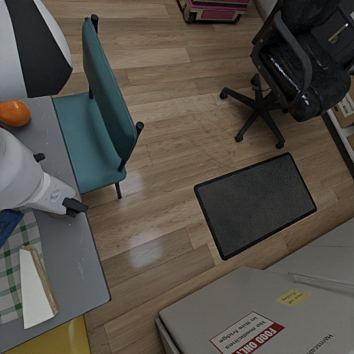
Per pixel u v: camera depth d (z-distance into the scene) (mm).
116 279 1124
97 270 476
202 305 986
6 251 436
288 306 740
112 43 1502
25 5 185
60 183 332
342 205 1755
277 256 1448
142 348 1077
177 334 827
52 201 328
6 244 439
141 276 1163
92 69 587
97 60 554
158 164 1365
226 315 830
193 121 1533
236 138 1575
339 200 1759
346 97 1757
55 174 502
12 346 401
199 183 1417
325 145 1886
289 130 1800
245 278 1102
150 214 1267
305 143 1817
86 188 773
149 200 1287
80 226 489
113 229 1184
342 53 1549
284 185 1620
